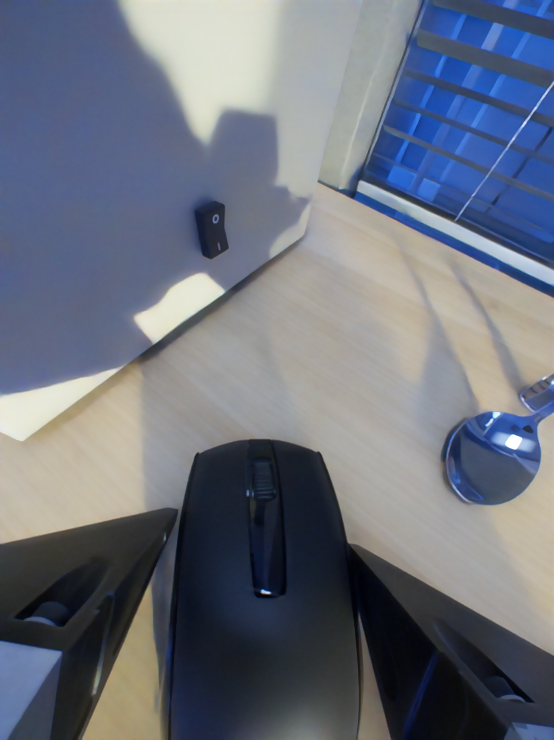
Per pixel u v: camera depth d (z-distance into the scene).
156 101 0.081
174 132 0.091
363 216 0.283
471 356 0.194
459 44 0.213
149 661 0.091
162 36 0.073
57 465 0.118
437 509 0.132
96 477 0.118
